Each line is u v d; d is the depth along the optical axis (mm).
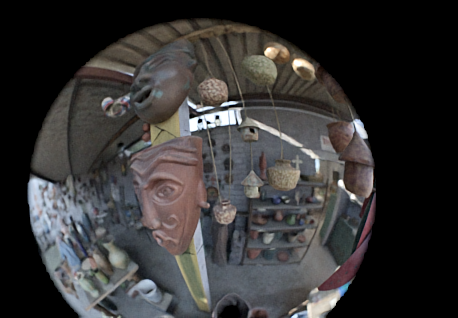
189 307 966
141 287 854
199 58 412
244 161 1663
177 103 288
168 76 190
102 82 228
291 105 916
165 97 248
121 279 754
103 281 551
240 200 1874
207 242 2445
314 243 1464
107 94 419
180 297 1154
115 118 923
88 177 3351
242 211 1913
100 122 782
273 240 1535
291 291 766
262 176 1351
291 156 1297
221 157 1796
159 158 268
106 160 3248
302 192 1347
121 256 884
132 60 211
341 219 804
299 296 579
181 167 287
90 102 345
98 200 4016
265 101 1101
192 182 313
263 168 1287
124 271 881
